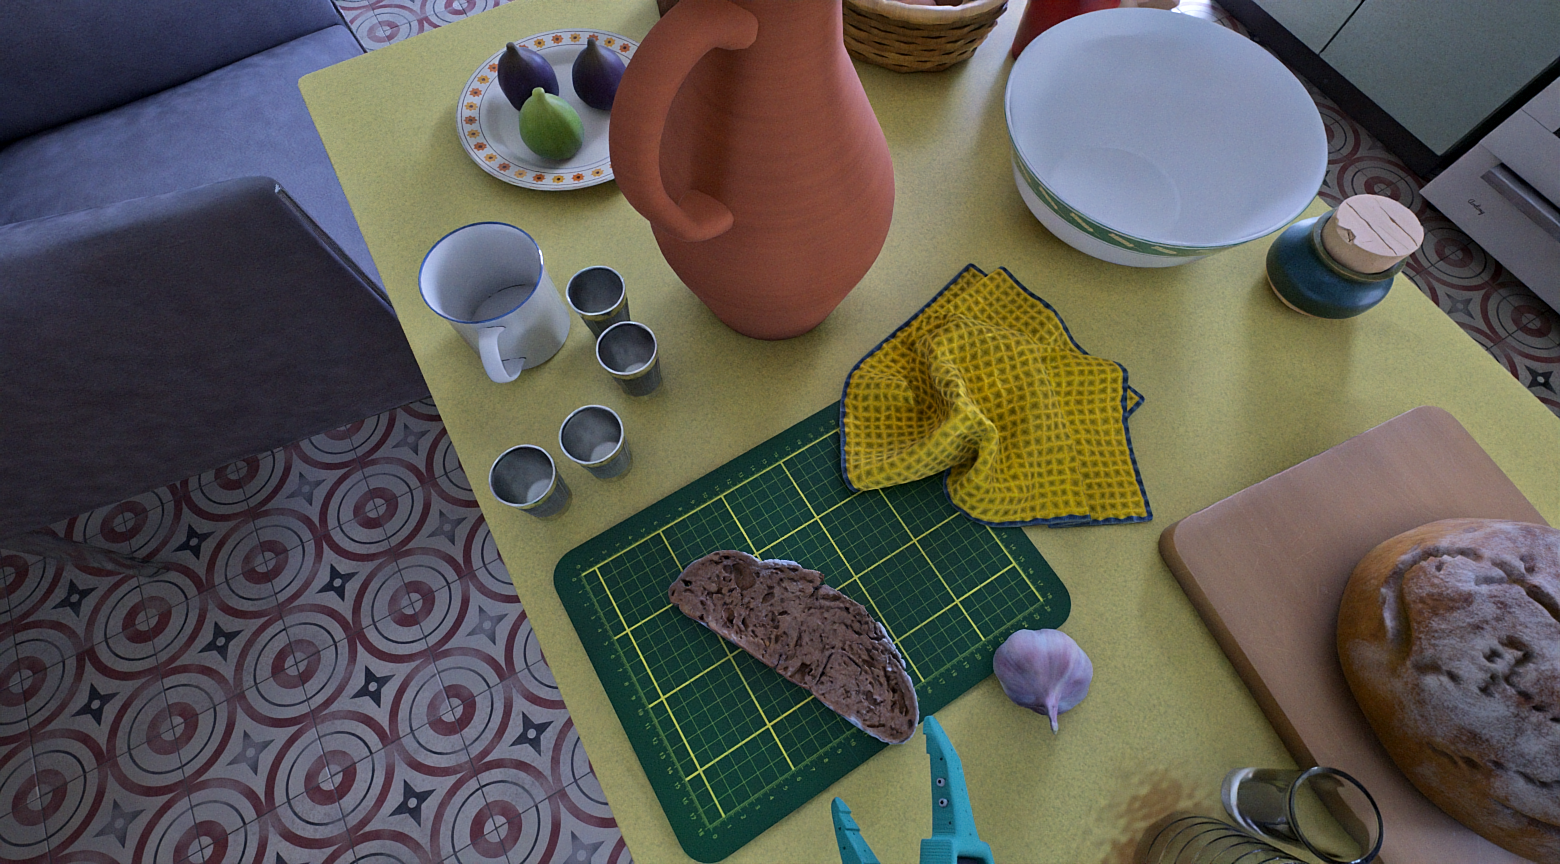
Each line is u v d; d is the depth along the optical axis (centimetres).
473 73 63.9
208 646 118.3
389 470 130.6
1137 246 49.5
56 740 112.6
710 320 56.4
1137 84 60.8
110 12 93.0
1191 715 45.5
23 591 121.5
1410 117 150.8
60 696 115.1
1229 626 45.5
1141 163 61.8
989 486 48.2
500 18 69.3
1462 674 37.7
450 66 66.7
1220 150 59.2
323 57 109.5
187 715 114.2
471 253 51.9
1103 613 47.9
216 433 91.8
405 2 178.3
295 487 129.1
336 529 126.2
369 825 108.5
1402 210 51.8
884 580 48.2
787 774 43.6
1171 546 47.9
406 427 133.9
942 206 61.0
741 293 44.0
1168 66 59.3
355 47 116.2
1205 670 46.5
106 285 66.9
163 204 64.6
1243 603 46.1
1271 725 45.3
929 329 53.9
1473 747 37.2
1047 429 50.4
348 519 126.9
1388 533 48.0
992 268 58.6
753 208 39.2
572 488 50.9
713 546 49.0
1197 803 43.5
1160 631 47.5
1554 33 125.7
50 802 109.2
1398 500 48.9
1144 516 50.2
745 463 51.4
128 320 71.1
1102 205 60.0
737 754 44.0
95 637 118.7
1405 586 41.1
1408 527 48.2
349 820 108.8
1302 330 56.6
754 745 44.2
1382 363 55.5
